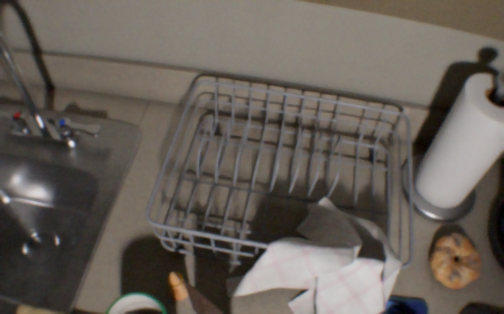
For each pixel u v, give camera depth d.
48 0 0.677
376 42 0.635
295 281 0.537
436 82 0.672
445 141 0.598
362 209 0.672
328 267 0.517
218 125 0.768
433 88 0.684
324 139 0.781
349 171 0.741
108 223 0.667
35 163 0.737
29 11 0.703
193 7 0.647
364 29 0.620
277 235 0.643
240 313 0.590
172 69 0.752
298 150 0.765
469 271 0.602
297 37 0.659
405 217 0.688
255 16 0.641
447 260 0.612
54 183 0.780
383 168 0.721
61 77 0.819
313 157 0.728
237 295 0.556
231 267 0.631
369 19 0.604
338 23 0.621
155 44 0.725
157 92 0.806
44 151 0.744
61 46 0.766
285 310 0.594
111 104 0.821
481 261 0.640
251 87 0.694
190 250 0.646
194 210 0.687
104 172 0.721
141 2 0.654
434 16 0.239
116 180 0.712
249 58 0.714
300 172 0.737
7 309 0.568
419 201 0.693
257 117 0.808
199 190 0.710
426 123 0.734
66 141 0.735
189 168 0.735
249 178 0.727
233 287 0.601
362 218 0.686
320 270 0.520
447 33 0.590
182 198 0.700
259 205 0.696
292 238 0.544
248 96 0.770
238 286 0.561
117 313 0.517
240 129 0.790
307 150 0.765
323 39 0.652
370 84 0.708
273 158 0.753
